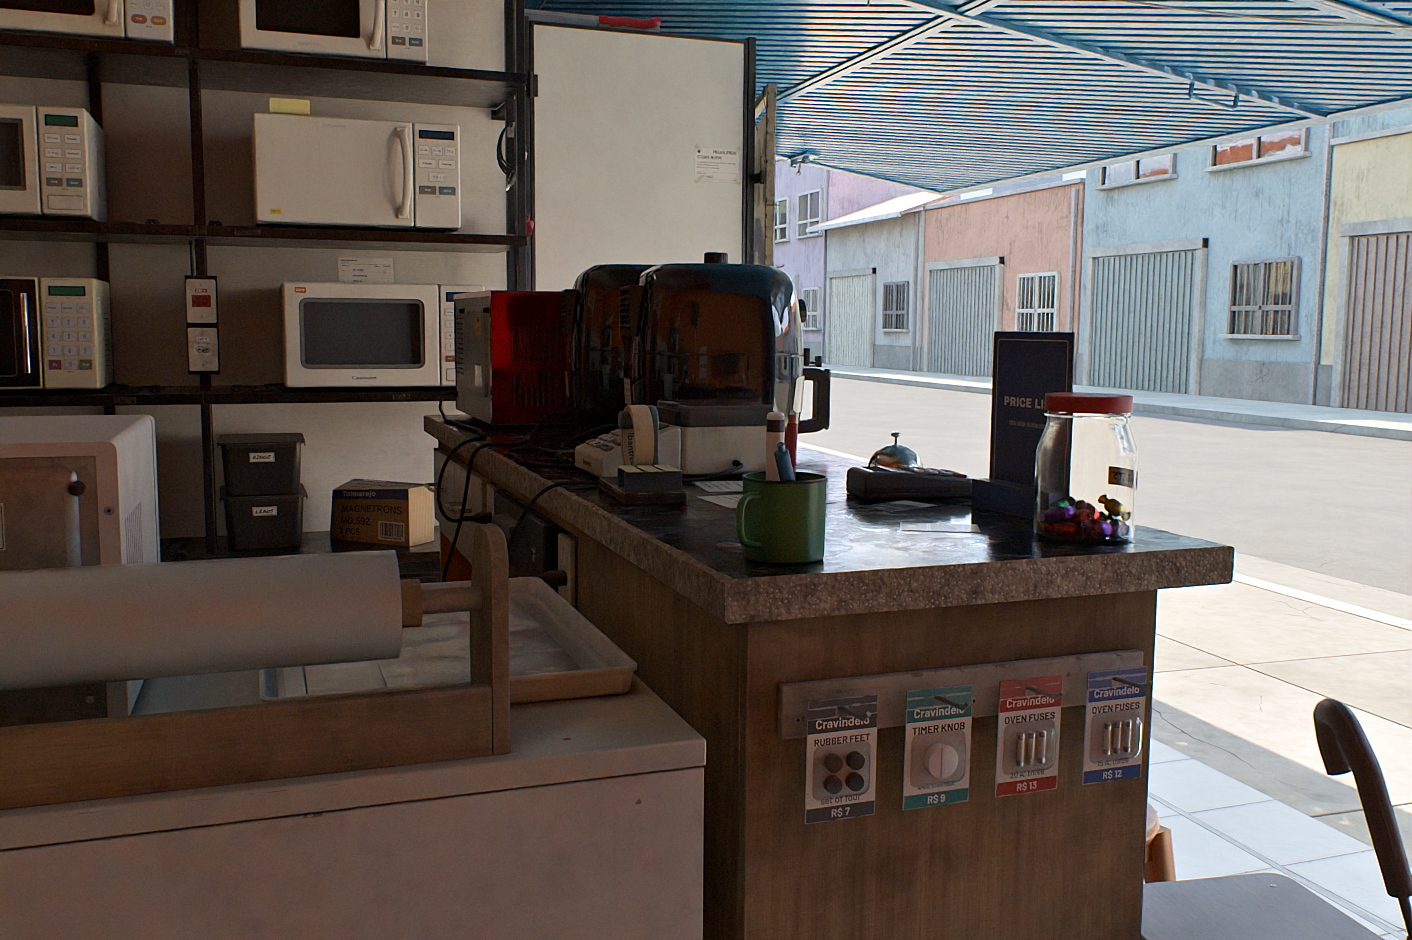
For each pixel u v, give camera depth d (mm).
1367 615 5304
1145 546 1282
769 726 1154
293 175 3348
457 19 3919
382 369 3474
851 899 1204
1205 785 3333
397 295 3467
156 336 3721
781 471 1155
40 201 3167
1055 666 1243
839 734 1140
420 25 3443
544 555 1852
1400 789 3317
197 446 3792
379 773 1027
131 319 3693
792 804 1171
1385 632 5030
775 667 1150
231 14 3697
